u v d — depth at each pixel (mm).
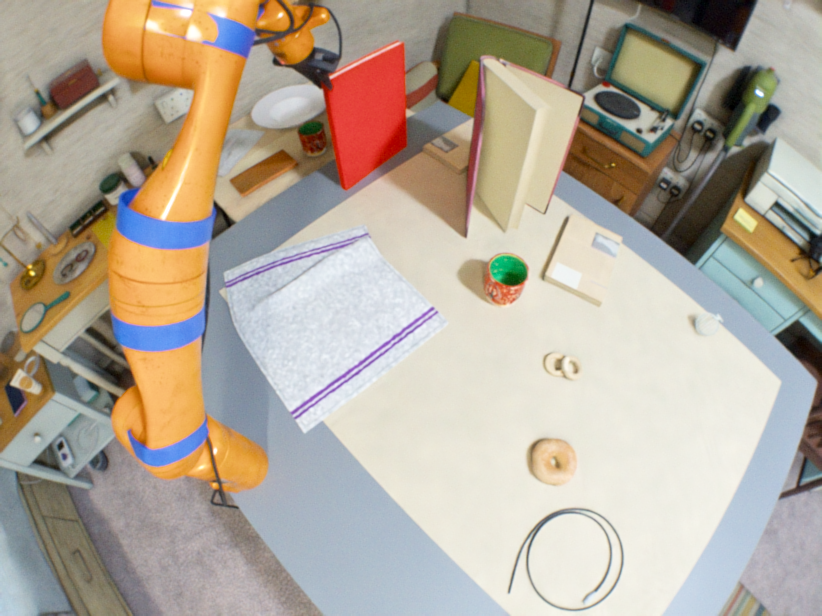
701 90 1209
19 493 991
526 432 700
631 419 703
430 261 876
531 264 869
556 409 718
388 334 792
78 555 1094
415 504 648
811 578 1085
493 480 663
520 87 651
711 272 1187
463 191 976
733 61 1025
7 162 774
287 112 1290
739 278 1114
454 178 999
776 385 717
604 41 1373
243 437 614
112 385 1245
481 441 696
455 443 695
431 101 1757
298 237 917
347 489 662
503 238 904
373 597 578
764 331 782
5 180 799
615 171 1399
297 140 1224
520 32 1448
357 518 639
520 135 691
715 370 741
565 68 1610
